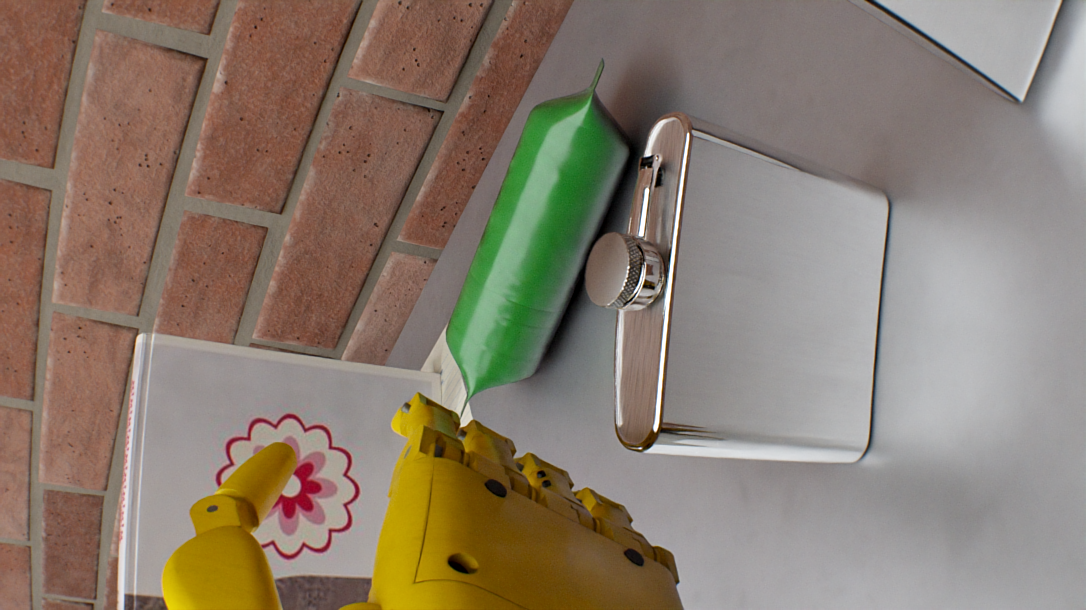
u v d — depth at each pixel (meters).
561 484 0.242
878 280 0.259
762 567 0.285
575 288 0.418
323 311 0.608
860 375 0.253
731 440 0.225
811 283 0.243
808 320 0.242
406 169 0.542
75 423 0.627
